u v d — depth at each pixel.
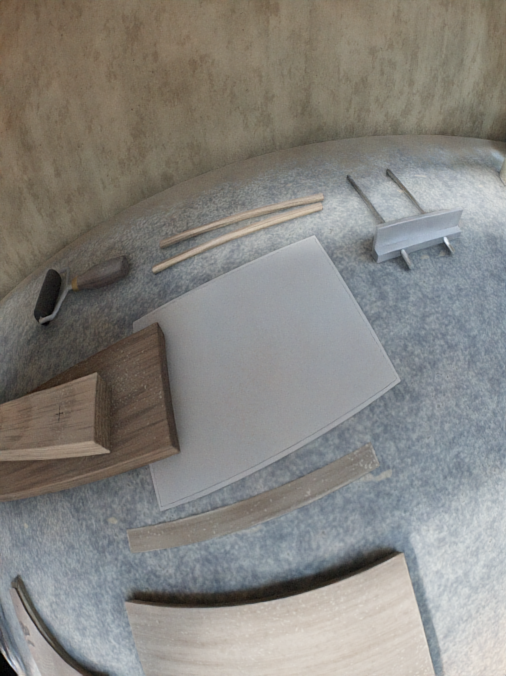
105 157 0.334
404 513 0.205
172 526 0.191
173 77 0.310
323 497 0.215
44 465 0.173
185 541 0.186
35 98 0.175
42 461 0.174
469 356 0.281
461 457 0.226
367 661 0.125
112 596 0.140
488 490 0.205
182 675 0.104
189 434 0.237
